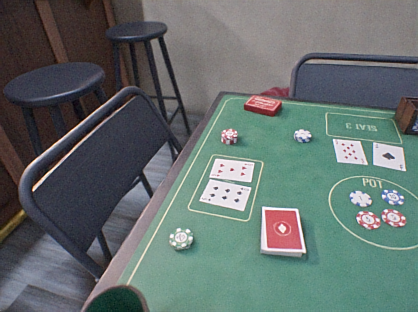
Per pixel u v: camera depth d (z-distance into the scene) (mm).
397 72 881
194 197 562
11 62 1317
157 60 2067
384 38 1568
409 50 1566
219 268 439
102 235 1160
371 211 514
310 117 785
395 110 802
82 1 1677
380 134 706
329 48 1682
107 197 642
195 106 2209
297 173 605
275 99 878
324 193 555
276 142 698
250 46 1813
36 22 1410
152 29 1451
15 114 1374
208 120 800
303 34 1679
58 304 1109
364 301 389
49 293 1146
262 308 388
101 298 323
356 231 481
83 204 585
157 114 840
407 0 1439
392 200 528
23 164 1456
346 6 1532
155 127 830
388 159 627
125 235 1364
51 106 889
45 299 1126
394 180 575
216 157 661
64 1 1553
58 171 556
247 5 1675
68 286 1167
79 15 1671
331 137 705
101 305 328
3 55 1277
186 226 507
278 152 666
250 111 825
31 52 1408
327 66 924
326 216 510
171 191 578
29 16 1370
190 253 462
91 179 618
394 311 376
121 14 1936
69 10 1595
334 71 923
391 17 1501
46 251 1306
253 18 1708
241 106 851
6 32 1275
